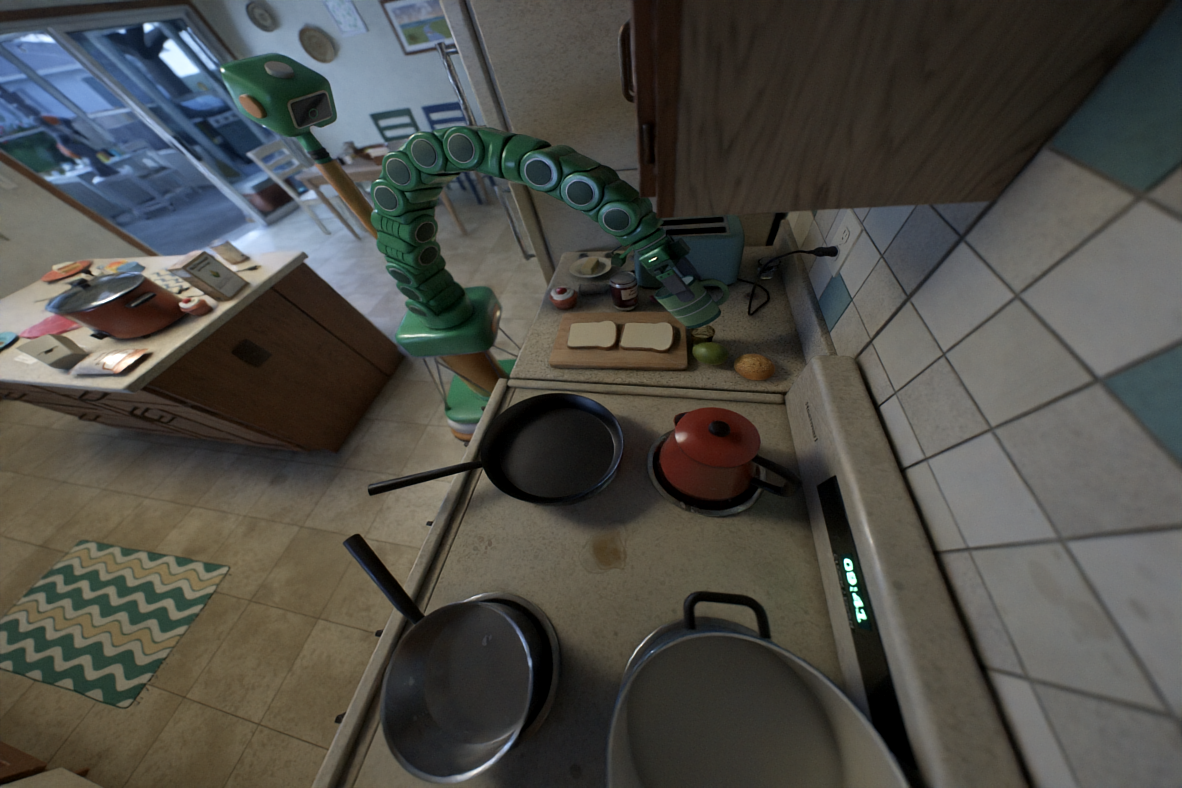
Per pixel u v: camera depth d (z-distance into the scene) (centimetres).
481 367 140.3
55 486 193.8
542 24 74.4
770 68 29.0
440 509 66.5
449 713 46.4
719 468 49.5
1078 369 26.9
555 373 85.5
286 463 181.6
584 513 63.3
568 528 62.0
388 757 45.9
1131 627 23.1
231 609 137.7
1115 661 23.8
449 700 47.2
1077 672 25.9
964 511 36.4
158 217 518.6
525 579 57.6
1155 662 21.9
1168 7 23.4
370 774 45.1
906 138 31.8
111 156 527.5
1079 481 26.4
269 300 147.7
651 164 39.6
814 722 41.3
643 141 37.6
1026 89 27.7
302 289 160.6
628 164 97.0
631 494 64.4
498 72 83.1
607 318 93.9
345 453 180.5
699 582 53.9
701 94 31.3
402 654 46.0
